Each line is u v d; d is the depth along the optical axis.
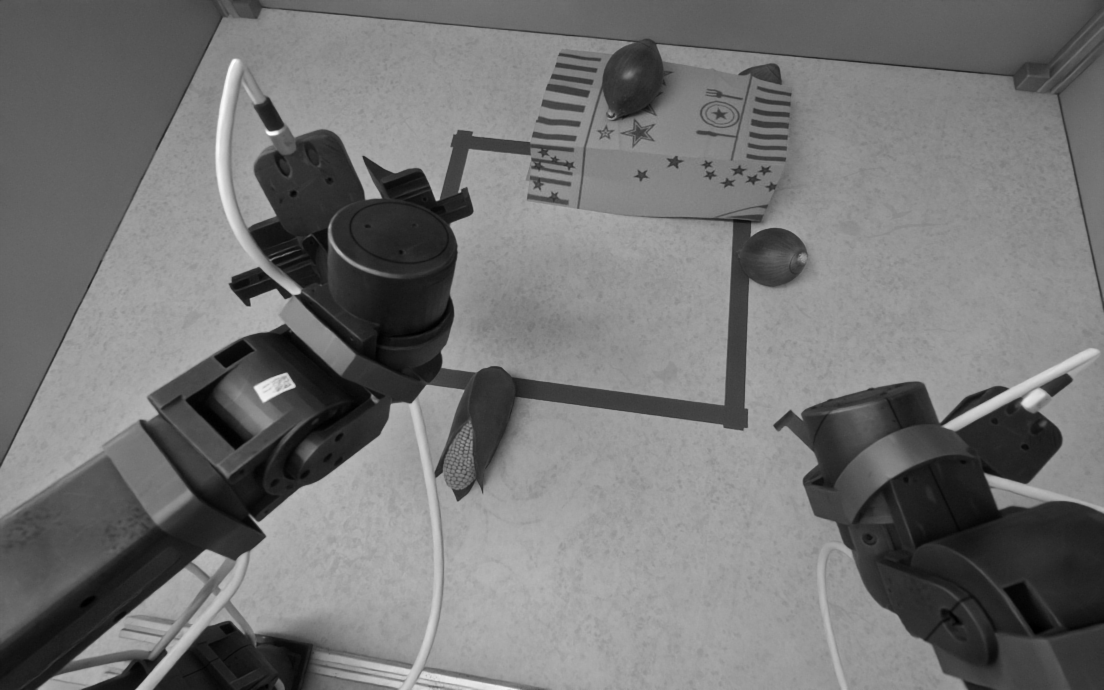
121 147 0.769
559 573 0.607
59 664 0.232
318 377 0.289
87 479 0.240
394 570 0.612
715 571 0.604
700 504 0.629
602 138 0.705
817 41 0.834
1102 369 0.673
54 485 0.237
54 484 0.237
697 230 0.756
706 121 0.698
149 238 0.773
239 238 0.266
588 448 0.655
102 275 0.754
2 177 0.625
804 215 0.760
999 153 0.788
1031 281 0.717
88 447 0.670
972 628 0.217
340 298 0.284
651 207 0.746
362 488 0.645
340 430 0.281
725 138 0.682
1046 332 0.692
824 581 0.429
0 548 0.220
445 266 0.280
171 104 0.844
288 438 0.262
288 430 0.262
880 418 0.280
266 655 0.524
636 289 0.727
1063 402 0.660
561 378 0.686
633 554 0.612
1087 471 0.632
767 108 0.709
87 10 0.696
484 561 0.613
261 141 0.828
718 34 0.848
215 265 0.755
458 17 0.890
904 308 0.708
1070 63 0.774
